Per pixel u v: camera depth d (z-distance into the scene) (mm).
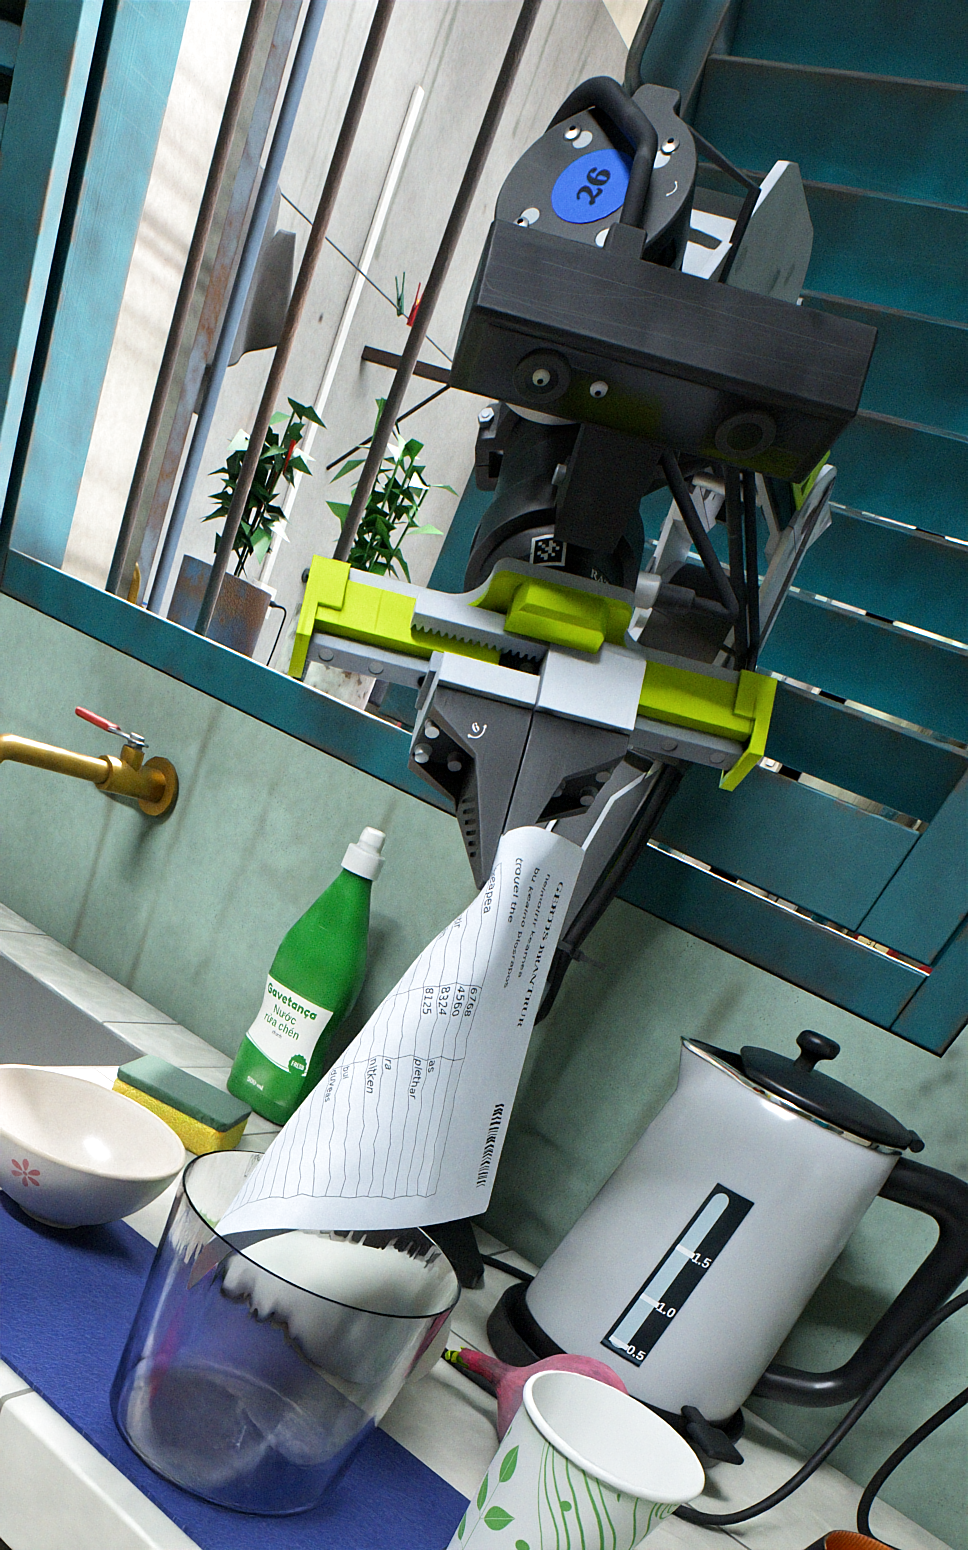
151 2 859
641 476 369
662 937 769
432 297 805
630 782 658
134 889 1053
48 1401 509
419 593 406
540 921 432
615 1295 660
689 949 760
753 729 421
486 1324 754
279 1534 489
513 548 408
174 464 1727
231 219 1559
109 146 899
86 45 846
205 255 1037
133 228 949
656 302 330
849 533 653
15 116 870
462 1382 678
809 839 700
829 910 703
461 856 845
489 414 431
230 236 1573
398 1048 423
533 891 419
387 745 858
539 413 393
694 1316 640
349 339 2833
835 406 335
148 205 978
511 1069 465
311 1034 880
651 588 430
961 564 624
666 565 629
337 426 2968
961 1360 719
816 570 677
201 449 1735
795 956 719
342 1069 435
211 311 1620
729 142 652
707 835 736
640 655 410
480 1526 464
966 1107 683
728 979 749
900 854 673
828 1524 705
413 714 840
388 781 865
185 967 1038
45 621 1040
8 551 1044
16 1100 653
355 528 885
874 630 655
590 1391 476
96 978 1072
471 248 2914
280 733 915
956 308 611
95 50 866
